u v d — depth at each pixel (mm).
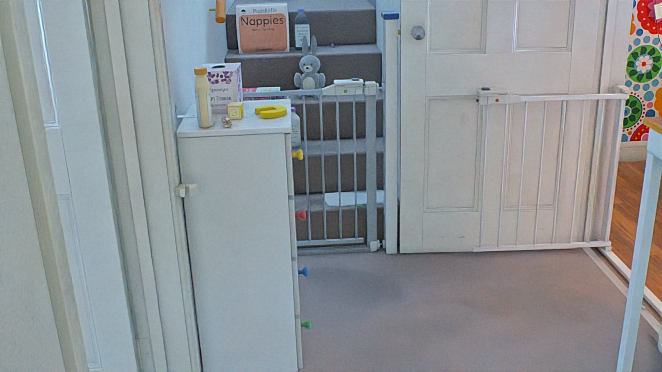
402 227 3048
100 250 1865
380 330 2534
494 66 2796
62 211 1832
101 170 1787
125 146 1798
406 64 2795
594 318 2559
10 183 825
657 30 3891
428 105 2863
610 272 2879
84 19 1654
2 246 793
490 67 2797
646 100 4075
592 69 2796
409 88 2830
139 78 1751
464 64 2794
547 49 2777
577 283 2808
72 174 1785
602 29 2782
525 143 2922
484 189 2983
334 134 3450
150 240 1908
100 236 1851
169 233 1904
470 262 3011
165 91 1794
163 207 1877
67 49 1674
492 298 2721
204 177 1940
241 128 1897
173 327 2008
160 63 1754
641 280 2070
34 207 890
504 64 2793
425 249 3085
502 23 2735
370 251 3132
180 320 2002
